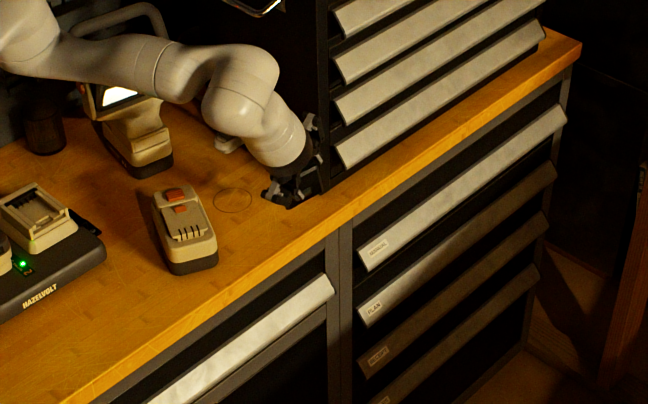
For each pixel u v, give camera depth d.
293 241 1.560
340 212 1.617
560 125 2.039
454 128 1.774
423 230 1.815
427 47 1.650
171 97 1.175
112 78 1.200
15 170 1.704
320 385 1.860
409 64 1.625
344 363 1.886
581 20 2.449
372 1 1.476
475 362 2.364
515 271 2.291
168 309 1.455
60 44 1.273
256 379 1.687
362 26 1.462
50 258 1.490
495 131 1.910
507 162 1.944
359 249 1.731
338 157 1.593
